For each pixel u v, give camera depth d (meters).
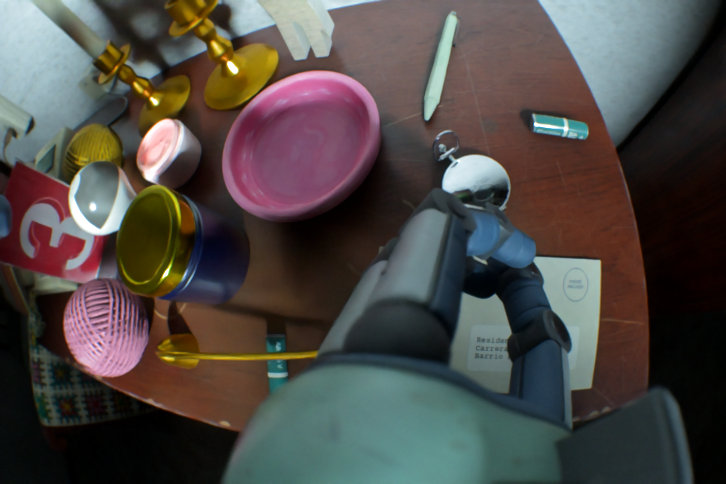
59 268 0.202
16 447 0.539
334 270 0.210
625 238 0.174
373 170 0.224
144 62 0.319
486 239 0.098
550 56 0.223
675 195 0.386
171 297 0.163
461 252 0.071
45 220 0.176
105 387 0.640
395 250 0.072
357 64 0.254
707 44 0.196
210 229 0.178
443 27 0.251
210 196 0.248
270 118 0.242
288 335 0.205
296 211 0.192
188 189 0.256
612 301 0.166
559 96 0.211
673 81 0.319
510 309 0.116
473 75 0.230
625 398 0.144
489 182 0.189
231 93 0.262
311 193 0.218
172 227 0.149
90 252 0.241
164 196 0.156
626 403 0.143
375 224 0.213
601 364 0.157
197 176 0.257
